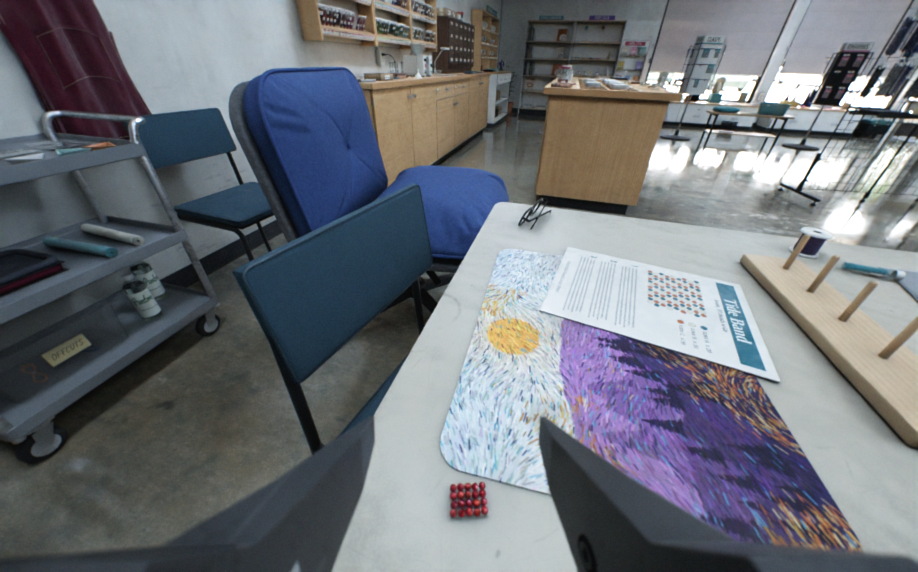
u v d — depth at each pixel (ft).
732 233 2.335
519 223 2.270
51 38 3.626
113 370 3.549
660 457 0.970
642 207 9.467
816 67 20.968
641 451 0.984
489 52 20.200
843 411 1.128
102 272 3.325
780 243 2.219
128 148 3.368
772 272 1.769
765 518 0.845
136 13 4.425
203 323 4.536
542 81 25.235
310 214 3.437
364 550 0.774
